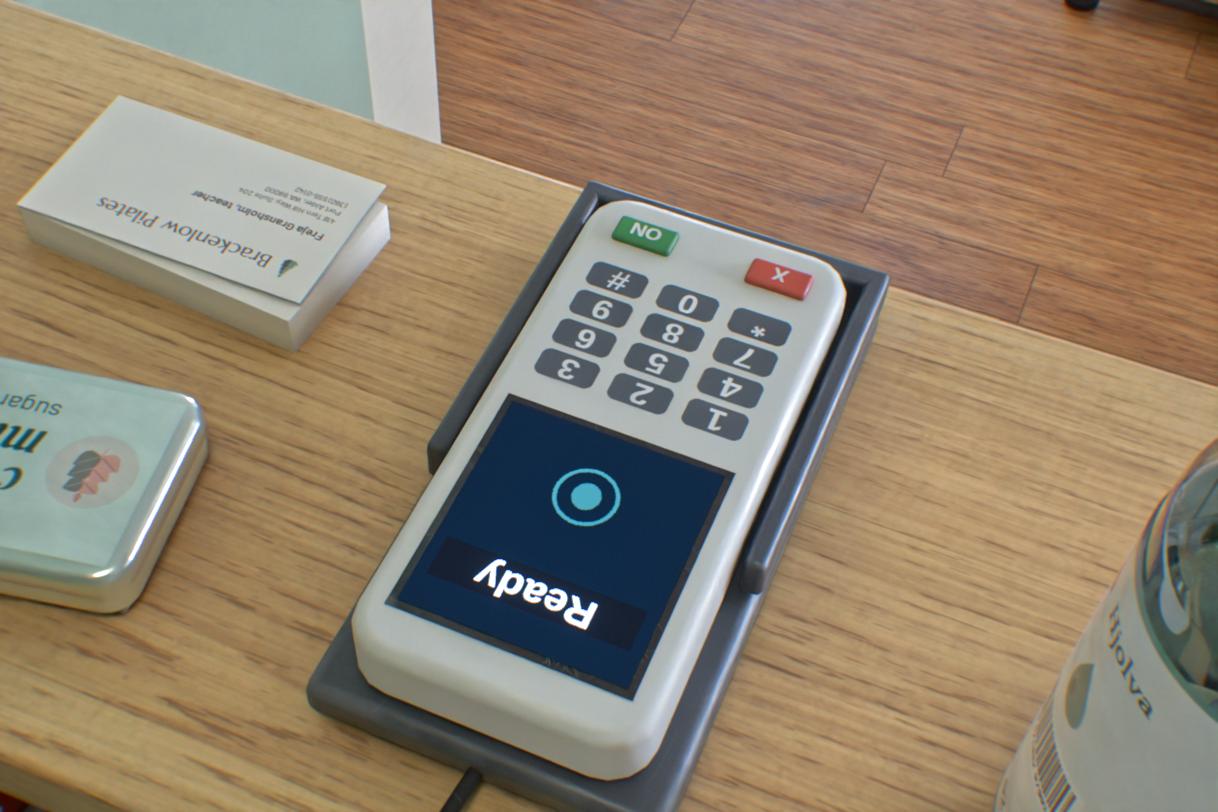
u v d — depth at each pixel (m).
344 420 0.430
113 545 0.380
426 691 0.351
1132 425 0.437
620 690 0.342
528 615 0.353
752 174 1.970
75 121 0.497
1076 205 1.951
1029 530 0.415
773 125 2.025
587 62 2.089
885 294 0.432
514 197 0.484
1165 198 1.961
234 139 0.473
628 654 0.348
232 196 0.459
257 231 0.451
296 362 0.442
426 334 0.449
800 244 1.899
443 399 0.435
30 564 0.377
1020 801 0.329
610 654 0.347
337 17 1.075
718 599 0.369
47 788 0.375
